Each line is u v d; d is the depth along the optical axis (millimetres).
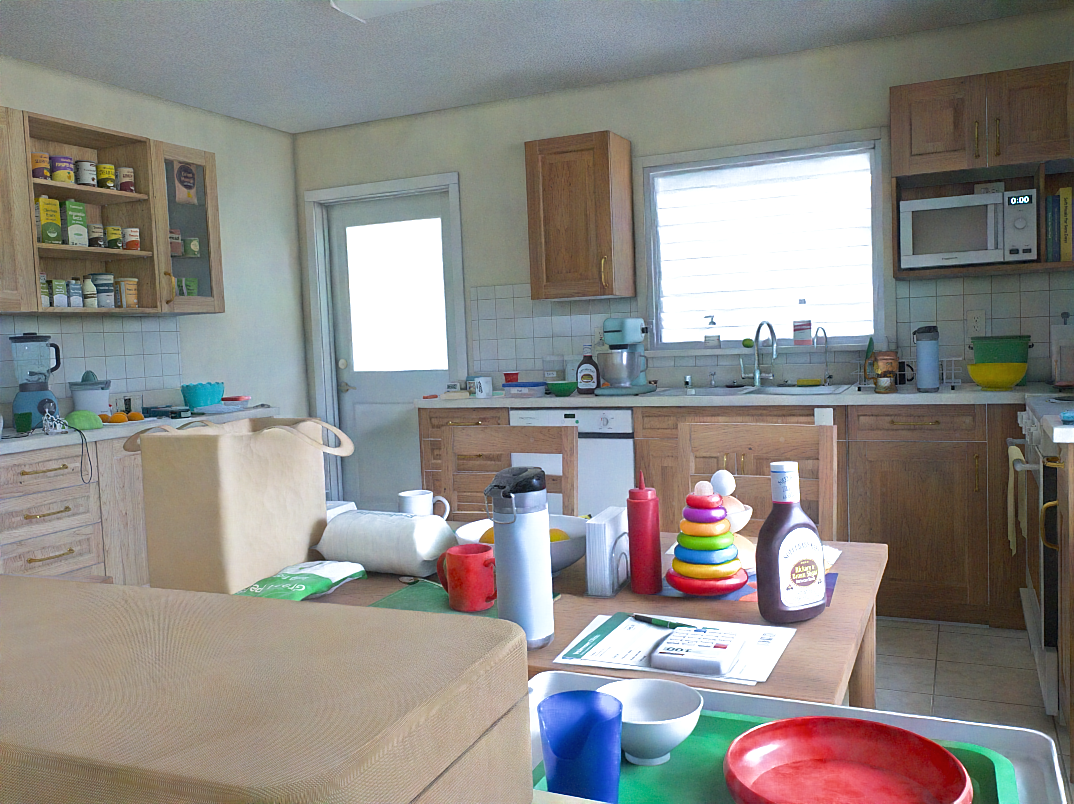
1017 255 3553
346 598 1631
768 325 4097
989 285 3941
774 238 4370
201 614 638
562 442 2517
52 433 3332
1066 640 2410
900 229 3720
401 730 440
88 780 412
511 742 552
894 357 3588
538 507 1304
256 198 5128
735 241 4447
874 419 3626
